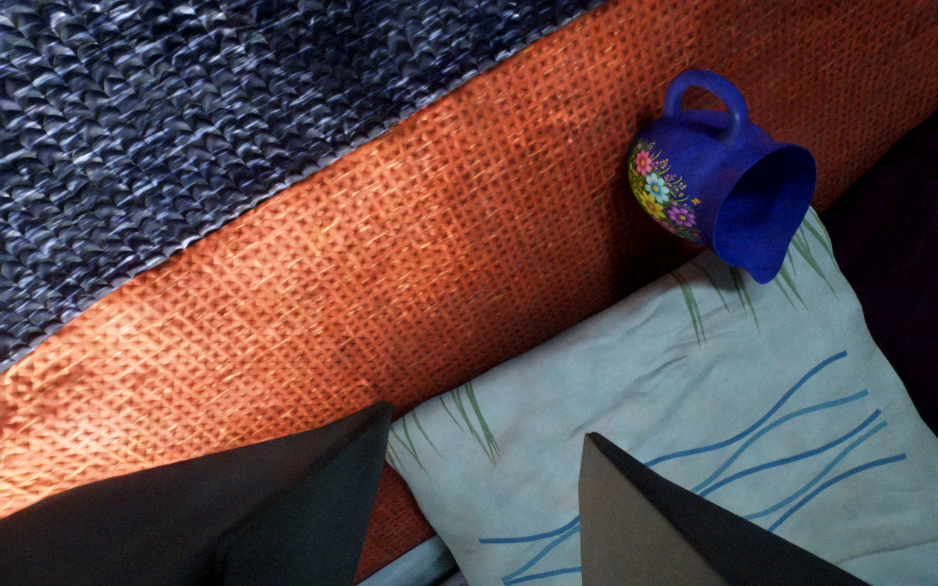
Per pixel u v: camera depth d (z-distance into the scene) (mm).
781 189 448
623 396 495
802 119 565
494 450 514
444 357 545
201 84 325
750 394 482
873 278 582
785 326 481
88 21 291
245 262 415
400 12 347
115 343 402
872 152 643
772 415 482
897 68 585
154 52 309
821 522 487
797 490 485
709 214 405
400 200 436
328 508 78
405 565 709
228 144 346
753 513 486
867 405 483
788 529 486
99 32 295
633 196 525
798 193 437
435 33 361
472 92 408
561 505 500
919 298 567
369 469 101
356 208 426
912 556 489
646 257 578
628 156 489
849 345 488
